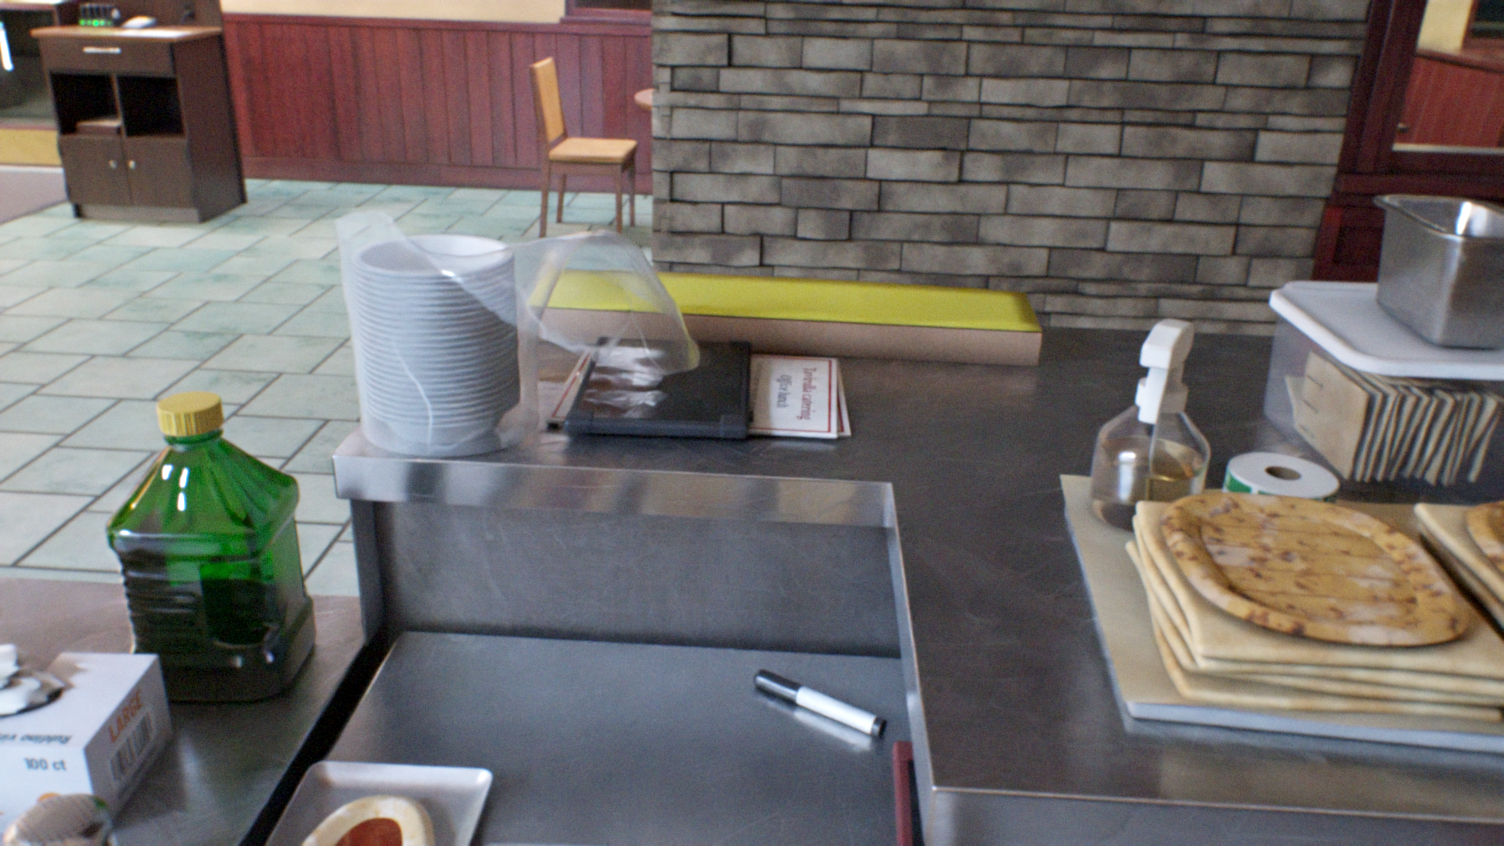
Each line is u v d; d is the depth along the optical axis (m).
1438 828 0.662
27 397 4.122
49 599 1.240
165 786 0.982
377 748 1.034
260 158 7.496
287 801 1.014
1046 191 2.810
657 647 1.191
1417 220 1.017
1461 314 1.003
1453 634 0.716
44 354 4.509
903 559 0.913
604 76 7.188
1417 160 2.769
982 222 2.854
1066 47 2.686
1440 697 0.714
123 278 5.461
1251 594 0.757
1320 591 0.763
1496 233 1.058
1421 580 0.775
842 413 1.174
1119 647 0.779
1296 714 0.718
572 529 1.165
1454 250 0.984
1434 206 1.108
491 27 7.106
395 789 0.982
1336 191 2.751
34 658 1.142
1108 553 0.901
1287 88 2.689
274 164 7.506
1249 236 2.829
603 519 1.158
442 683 1.125
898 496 1.014
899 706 1.113
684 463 1.063
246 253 5.918
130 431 3.872
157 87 6.575
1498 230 1.056
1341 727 0.719
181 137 6.343
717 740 1.058
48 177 7.396
